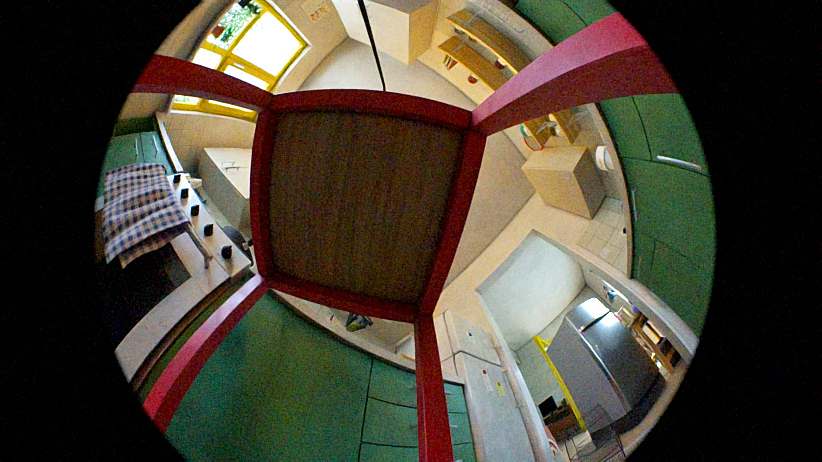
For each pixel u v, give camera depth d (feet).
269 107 0.729
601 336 2.106
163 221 0.476
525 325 8.957
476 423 1.386
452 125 0.863
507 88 0.416
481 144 0.860
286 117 0.875
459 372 2.344
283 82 3.659
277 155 0.973
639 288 1.174
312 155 0.991
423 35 2.554
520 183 5.972
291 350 1.123
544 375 6.810
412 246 1.217
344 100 0.770
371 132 0.951
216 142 2.892
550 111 0.336
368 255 1.243
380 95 0.766
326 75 4.456
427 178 1.055
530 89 0.295
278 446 0.371
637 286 1.239
